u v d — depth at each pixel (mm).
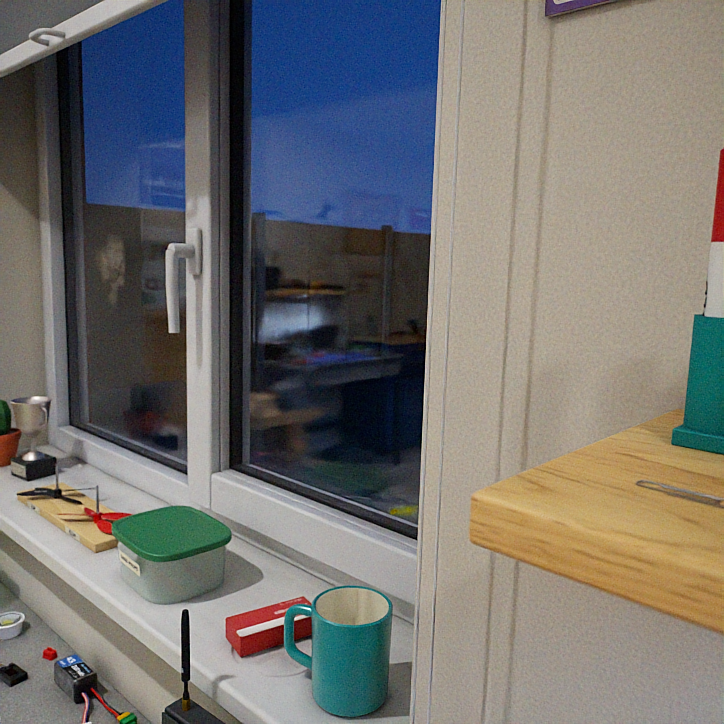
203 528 886
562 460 275
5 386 1415
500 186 462
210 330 989
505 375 472
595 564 203
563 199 432
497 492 233
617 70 401
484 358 483
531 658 477
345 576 862
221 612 806
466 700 521
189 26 956
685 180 381
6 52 964
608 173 410
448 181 491
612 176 409
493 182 466
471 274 485
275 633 732
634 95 396
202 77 945
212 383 1002
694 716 403
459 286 493
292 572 916
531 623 475
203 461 1028
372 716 628
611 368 419
